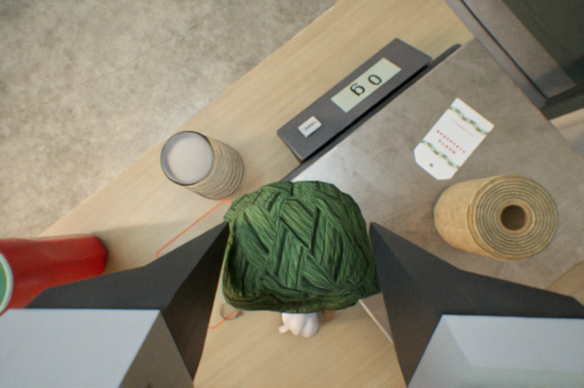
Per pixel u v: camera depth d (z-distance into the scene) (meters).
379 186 0.291
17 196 1.283
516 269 0.284
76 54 1.299
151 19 1.294
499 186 0.228
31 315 0.061
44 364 0.051
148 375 0.057
